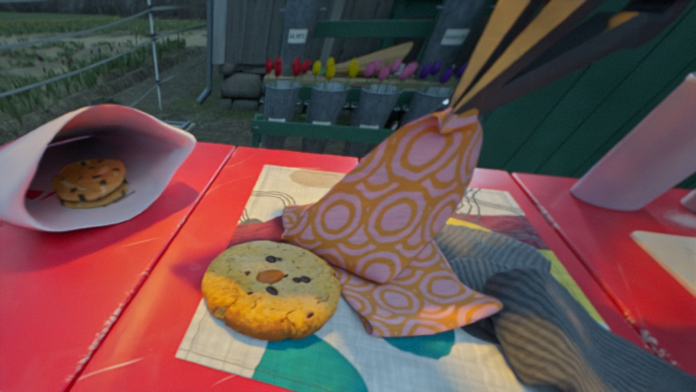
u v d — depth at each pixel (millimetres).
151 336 171
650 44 904
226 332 169
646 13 107
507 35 120
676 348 156
